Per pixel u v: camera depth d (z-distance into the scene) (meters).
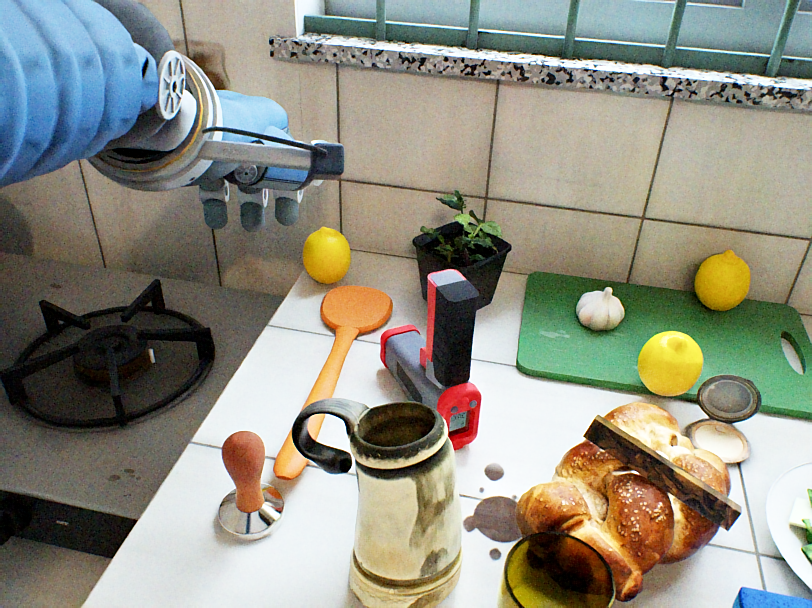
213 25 0.893
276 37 0.873
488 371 0.807
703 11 0.861
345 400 0.531
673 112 0.829
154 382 0.836
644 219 0.909
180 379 0.840
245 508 0.614
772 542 0.628
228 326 0.930
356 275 0.963
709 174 0.859
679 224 0.903
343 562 0.598
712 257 0.875
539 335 0.847
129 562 0.592
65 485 0.708
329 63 0.887
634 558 0.556
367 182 0.967
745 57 0.804
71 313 0.866
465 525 0.632
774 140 0.821
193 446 0.700
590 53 0.838
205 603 0.564
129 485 0.711
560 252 0.961
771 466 0.702
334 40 0.870
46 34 0.268
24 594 0.717
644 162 0.869
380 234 1.008
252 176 0.526
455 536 0.553
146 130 0.372
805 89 0.769
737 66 0.811
